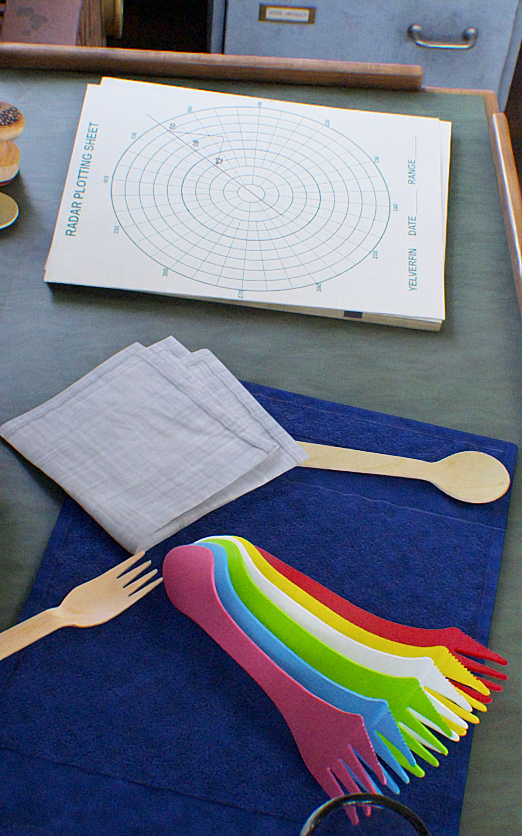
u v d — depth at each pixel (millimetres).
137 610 817
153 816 739
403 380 951
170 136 1078
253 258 1000
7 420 904
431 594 839
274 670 774
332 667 787
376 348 968
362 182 1060
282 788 754
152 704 780
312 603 807
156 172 1050
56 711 773
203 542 820
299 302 976
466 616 831
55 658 793
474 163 1100
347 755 747
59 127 1091
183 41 2699
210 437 896
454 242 1041
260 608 796
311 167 1067
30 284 982
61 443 886
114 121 1084
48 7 1477
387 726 753
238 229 1018
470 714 776
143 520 843
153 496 862
